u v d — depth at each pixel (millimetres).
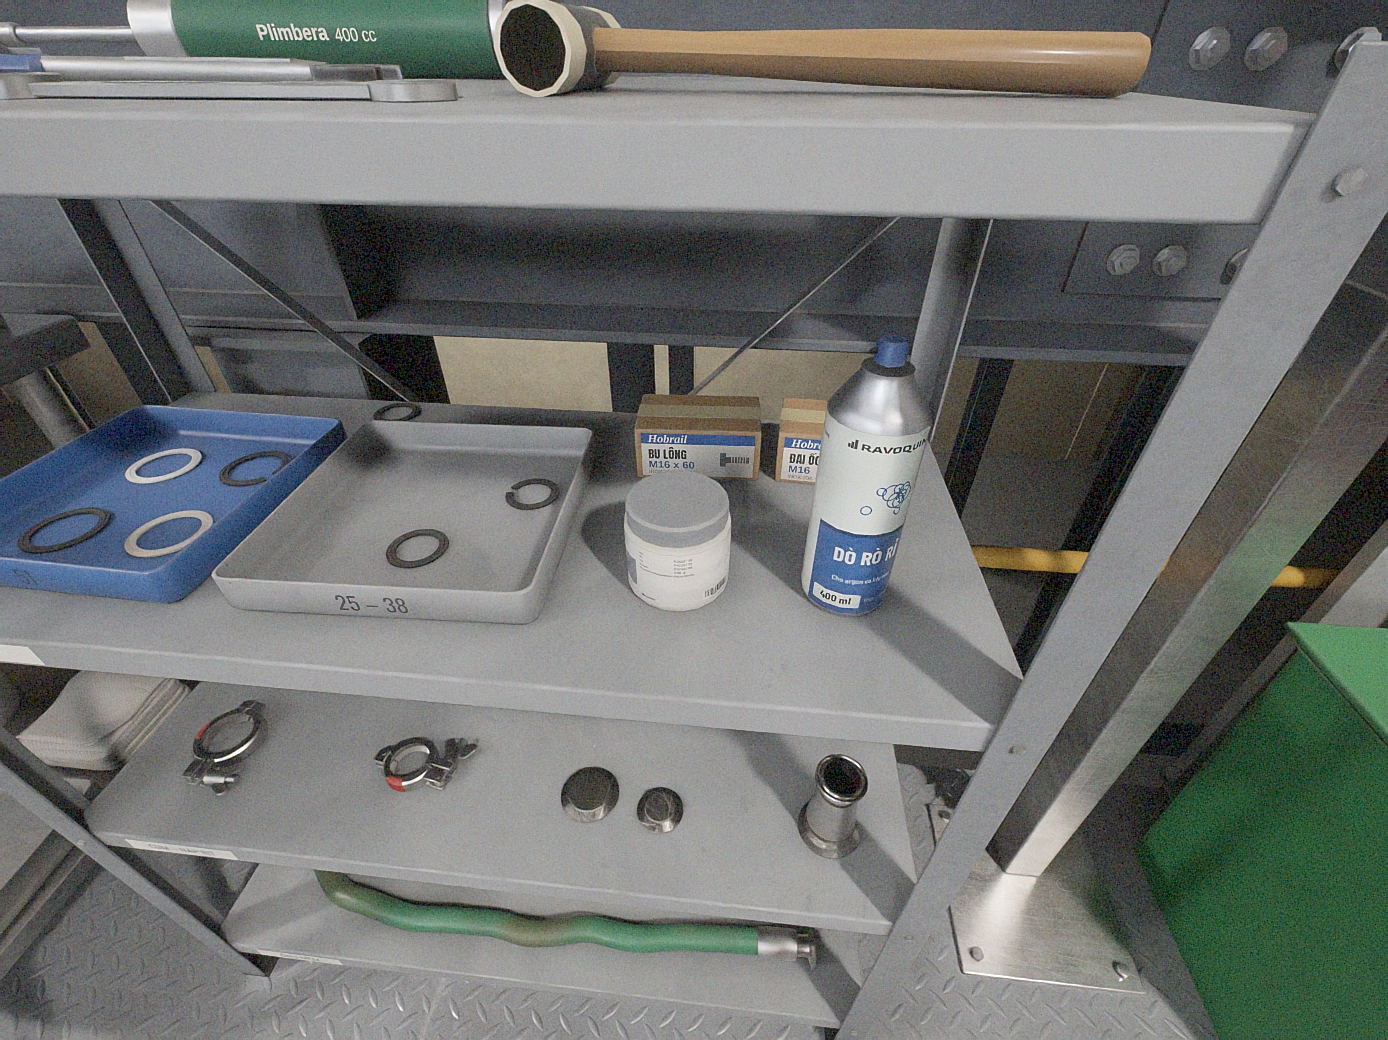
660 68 307
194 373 748
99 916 973
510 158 218
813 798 619
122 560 503
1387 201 196
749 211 221
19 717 1010
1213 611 636
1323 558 6215
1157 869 989
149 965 921
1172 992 896
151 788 684
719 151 210
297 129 219
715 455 587
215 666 432
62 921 967
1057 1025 865
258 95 266
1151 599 697
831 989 800
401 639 440
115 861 679
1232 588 616
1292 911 747
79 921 967
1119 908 984
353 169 225
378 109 226
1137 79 275
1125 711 744
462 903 881
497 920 836
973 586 484
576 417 707
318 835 643
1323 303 216
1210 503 618
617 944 820
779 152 208
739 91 329
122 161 232
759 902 593
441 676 415
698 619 456
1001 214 213
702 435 574
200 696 782
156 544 520
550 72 280
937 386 651
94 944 942
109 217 642
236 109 226
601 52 303
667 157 213
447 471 610
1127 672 731
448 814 661
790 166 211
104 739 924
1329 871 703
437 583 482
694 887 604
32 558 505
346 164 225
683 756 716
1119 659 748
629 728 746
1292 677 762
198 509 560
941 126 200
